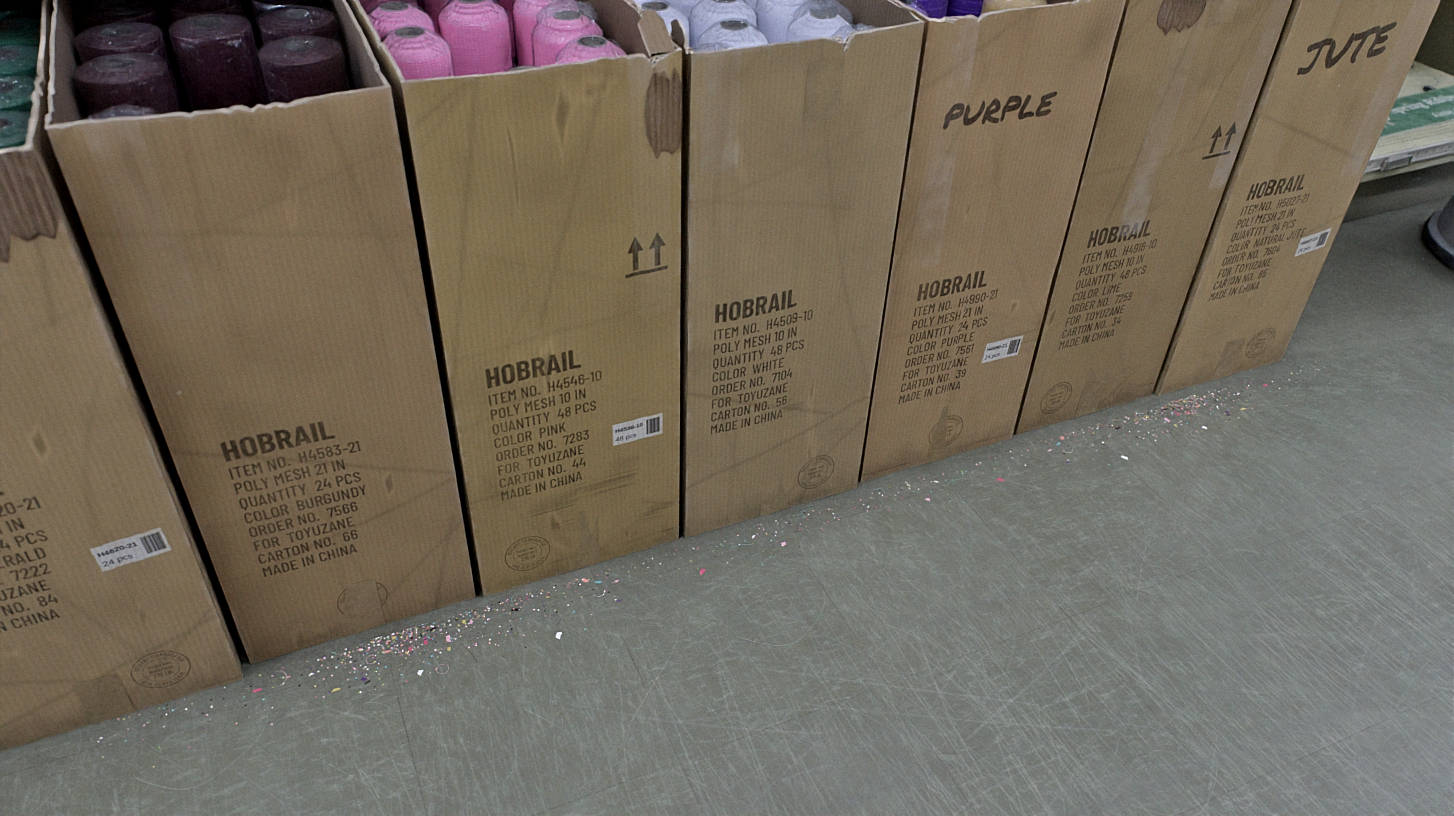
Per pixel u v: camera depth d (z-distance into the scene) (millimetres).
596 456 1489
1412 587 1637
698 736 1388
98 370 1110
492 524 1485
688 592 1579
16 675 1285
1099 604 1588
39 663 1289
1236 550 1685
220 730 1374
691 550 1646
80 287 1054
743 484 1648
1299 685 1485
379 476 1357
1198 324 1912
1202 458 1857
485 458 1410
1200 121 1614
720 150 1282
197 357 1168
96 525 1210
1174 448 1876
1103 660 1507
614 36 1379
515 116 1149
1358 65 1678
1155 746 1400
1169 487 1796
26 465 1133
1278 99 1652
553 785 1327
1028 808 1324
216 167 1056
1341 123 1745
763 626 1534
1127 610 1580
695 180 1294
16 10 1332
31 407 1100
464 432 1372
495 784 1325
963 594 1594
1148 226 1704
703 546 1653
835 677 1468
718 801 1317
